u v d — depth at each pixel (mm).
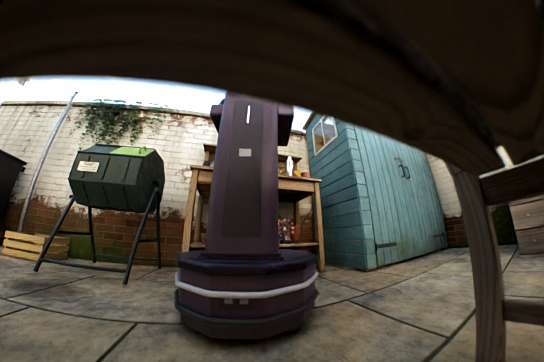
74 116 1417
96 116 1489
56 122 1310
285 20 58
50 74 56
